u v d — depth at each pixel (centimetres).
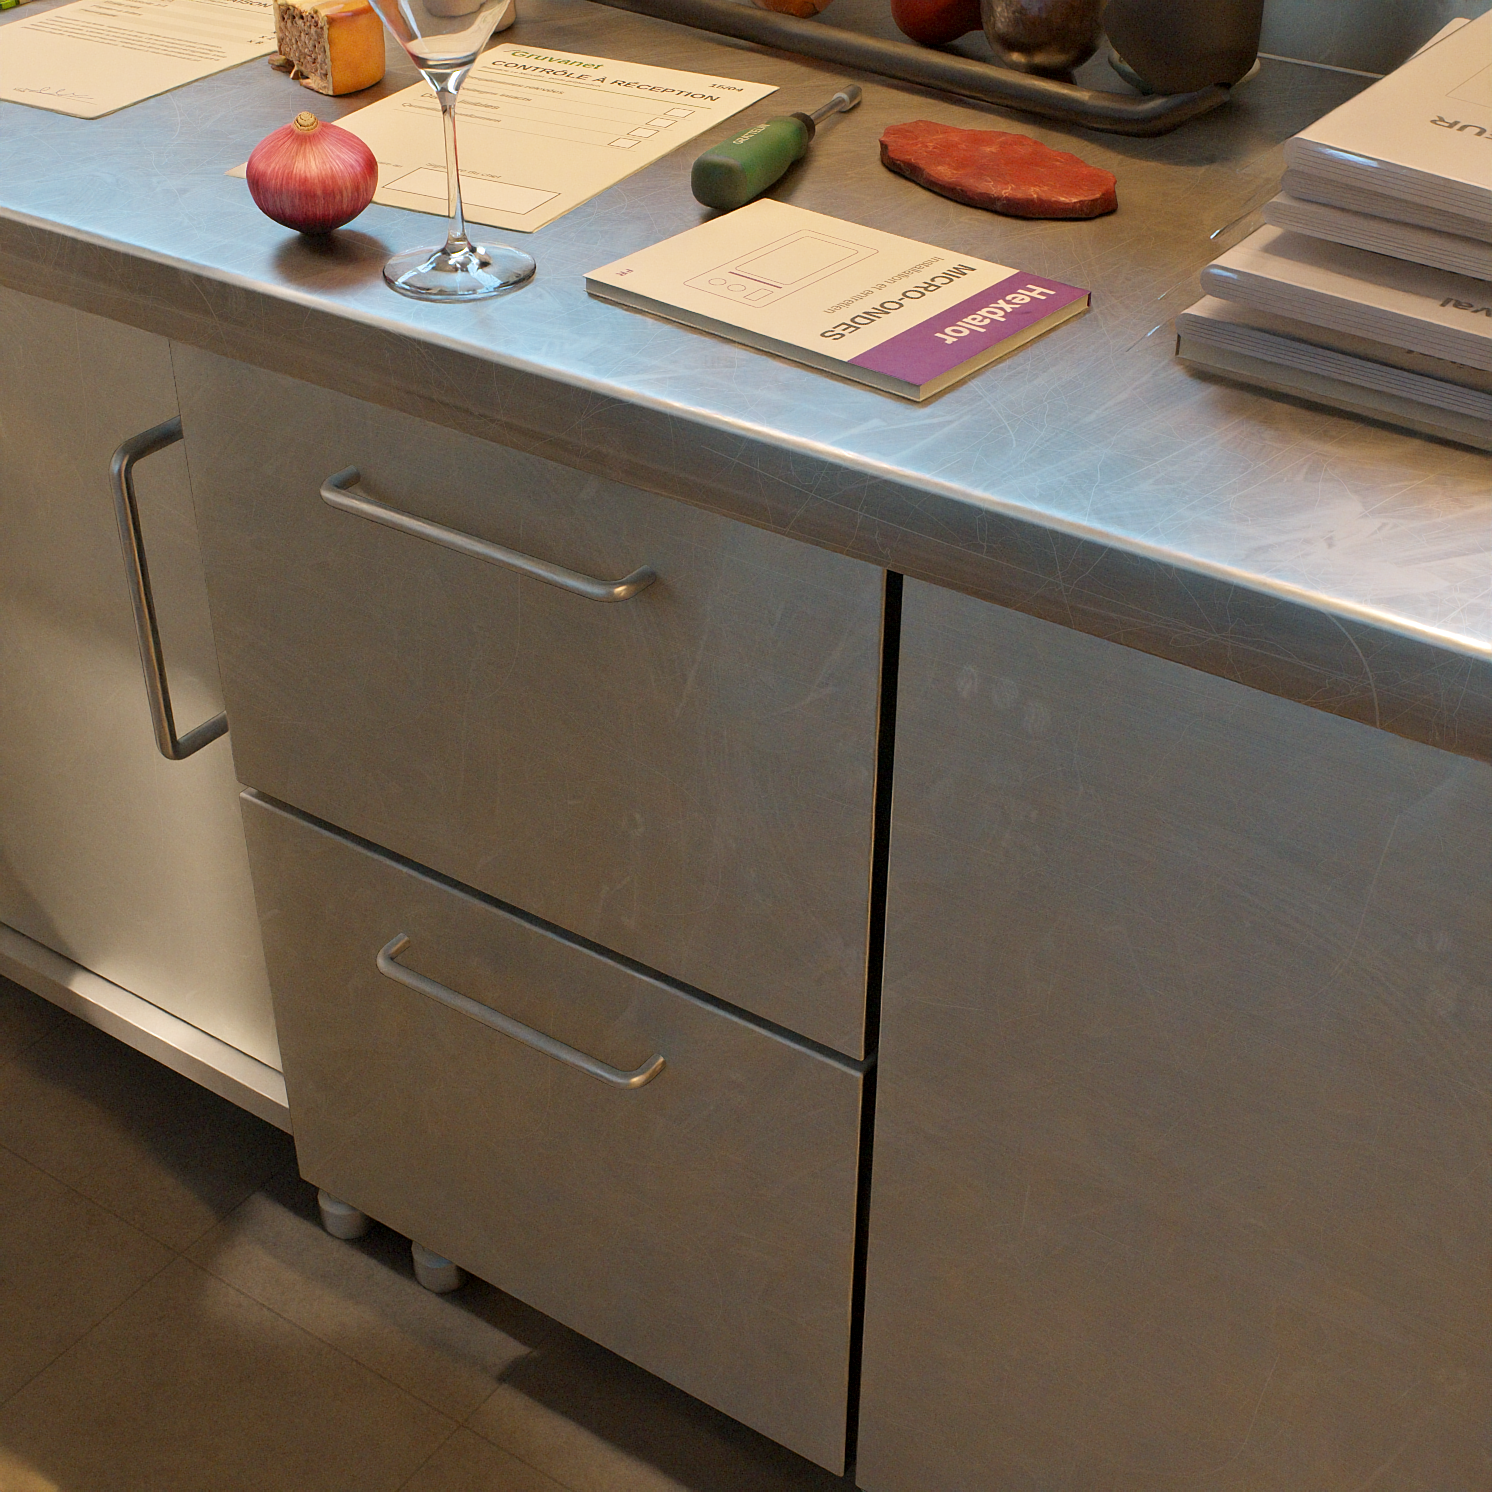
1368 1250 102.2
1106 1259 113.0
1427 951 92.2
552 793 120.8
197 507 127.1
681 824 115.8
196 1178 181.2
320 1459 157.5
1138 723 95.3
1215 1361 111.9
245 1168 182.2
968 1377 124.5
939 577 93.6
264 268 111.5
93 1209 178.1
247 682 132.6
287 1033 149.9
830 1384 132.7
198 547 139.3
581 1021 129.5
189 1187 180.3
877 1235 123.0
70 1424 159.9
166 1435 159.1
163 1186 180.4
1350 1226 102.1
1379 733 88.4
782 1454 158.1
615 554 109.0
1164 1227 109.4
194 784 153.0
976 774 102.1
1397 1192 99.5
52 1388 162.6
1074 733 97.6
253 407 119.8
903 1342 126.4
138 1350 165.8
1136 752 96.1
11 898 177.3
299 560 123.9
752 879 114.7
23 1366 164.3
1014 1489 127.1
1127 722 95.6
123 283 116.1
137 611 135.1
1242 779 93.5
